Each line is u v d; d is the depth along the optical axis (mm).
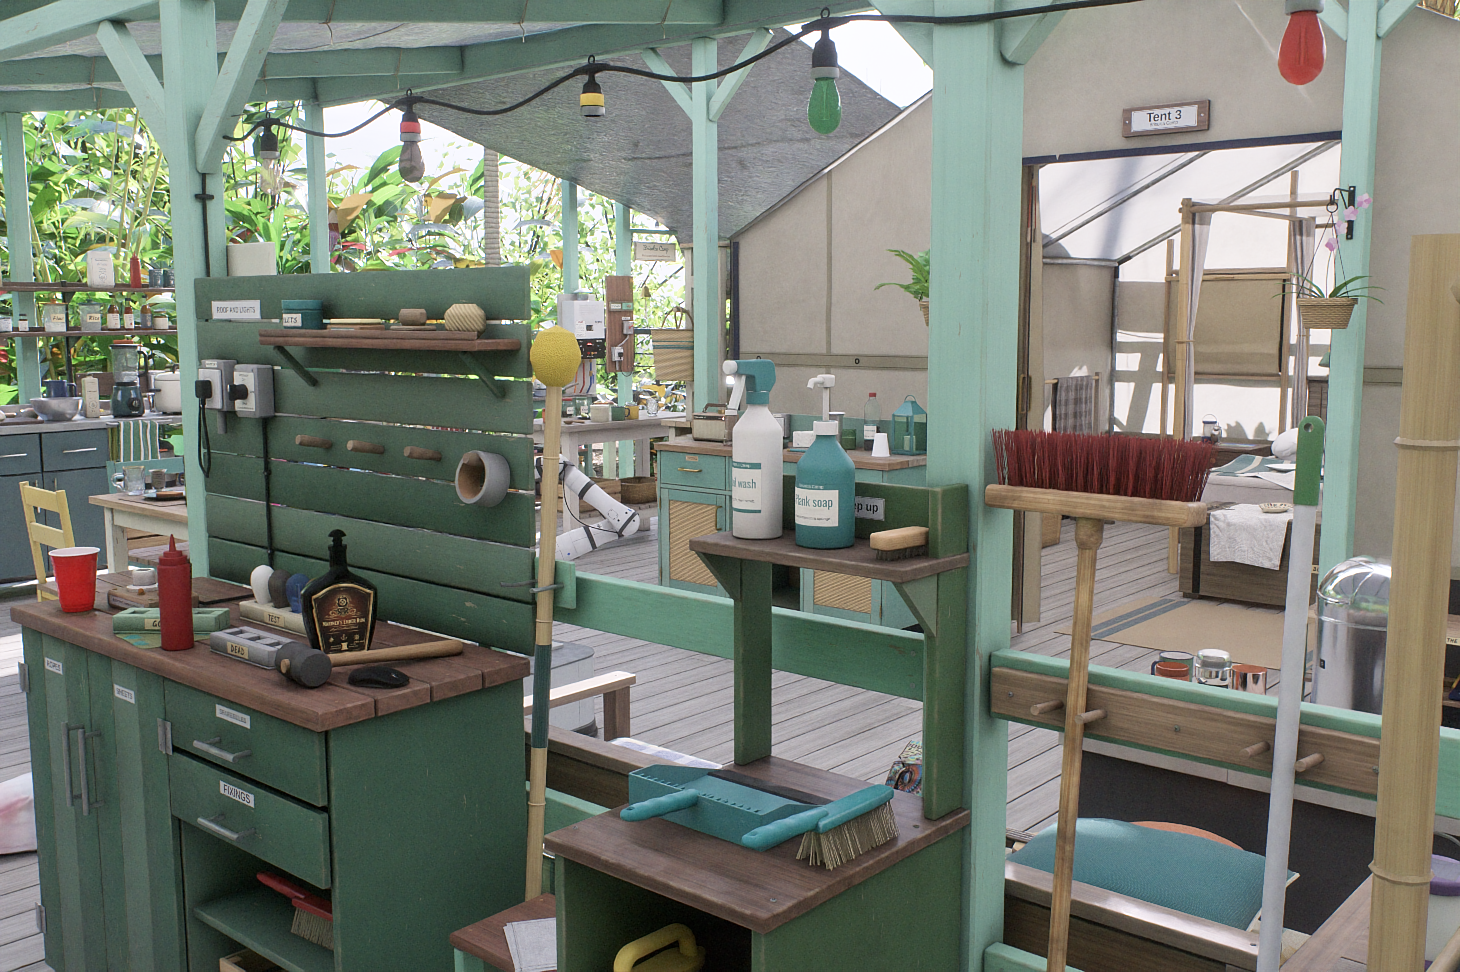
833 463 1788
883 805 1722
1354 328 4667
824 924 1605
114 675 2549
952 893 1825
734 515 1893
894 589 5520
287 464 2848
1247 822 2917
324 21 4801
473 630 2483
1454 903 1605
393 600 2642
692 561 6175
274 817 2206
